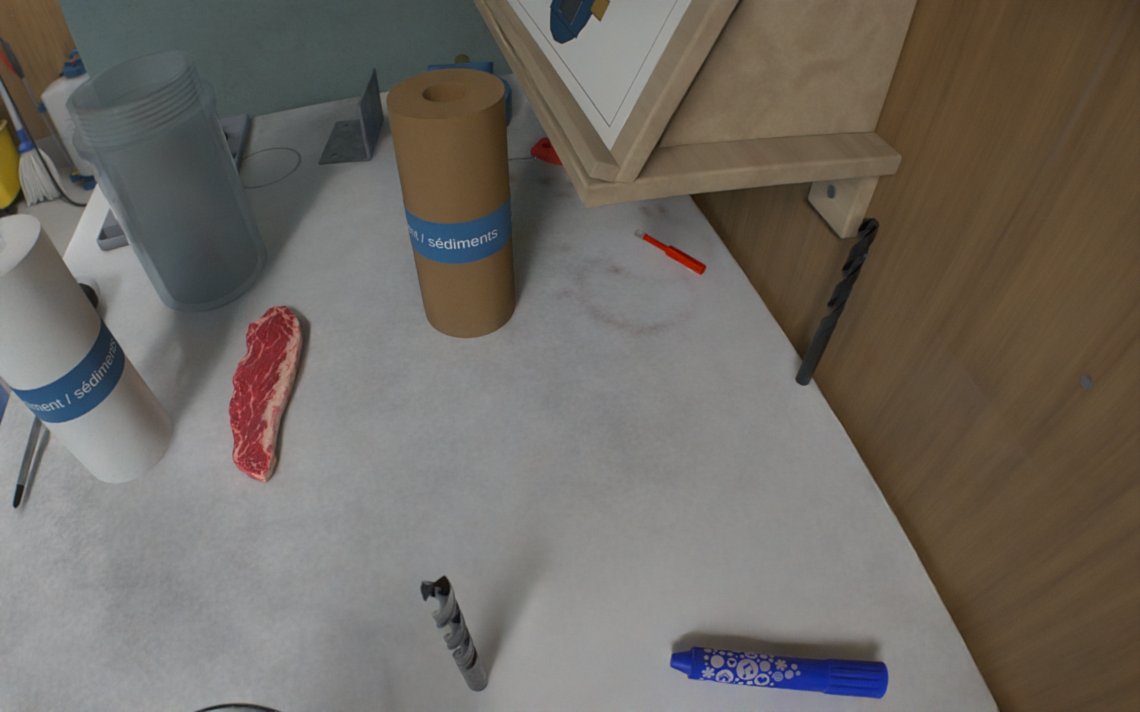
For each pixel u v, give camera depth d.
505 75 0.692
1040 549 0.243
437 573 0.321
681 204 0.526
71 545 0.322
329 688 0.281
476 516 0.343
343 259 0.481
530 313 0.441
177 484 0.352
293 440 0.374
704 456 0.367
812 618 0.302
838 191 0.331
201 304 0.452
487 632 0.301
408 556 0.327
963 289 0.269
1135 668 0.192
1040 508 0.241
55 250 0.270
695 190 0.276
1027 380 0.240
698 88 0.262
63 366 0.280
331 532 0.335
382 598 0.312
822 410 0.387
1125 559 0.198
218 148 0.600
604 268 0.472
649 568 0.323
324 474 0.359
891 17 0.250
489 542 0.333
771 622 0.302
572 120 0.276
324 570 0.321
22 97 1.887
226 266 0.480
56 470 0.355
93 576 0.311
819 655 0.290
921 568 0.317
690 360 0.414
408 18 0.635
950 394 0.291
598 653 0.295
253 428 0.367
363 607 0.308
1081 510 0.218
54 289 0.264
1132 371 0.188
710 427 0.380
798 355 0.418
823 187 0.344
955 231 0.266
